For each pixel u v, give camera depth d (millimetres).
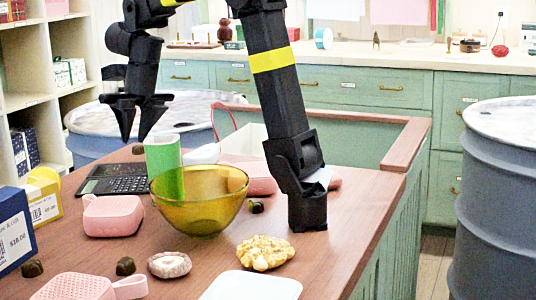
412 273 1404
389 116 1348
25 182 2262
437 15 2826
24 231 726
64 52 2655
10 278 687
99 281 611
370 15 2792
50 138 2453
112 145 1547
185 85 2889
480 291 1541
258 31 751
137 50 925
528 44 2466
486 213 1477
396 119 1333
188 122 1675
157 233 812
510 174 1372
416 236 1369
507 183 1391
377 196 917
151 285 672
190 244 776
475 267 1551
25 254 730
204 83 2836
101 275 696
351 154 1425
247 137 1461
